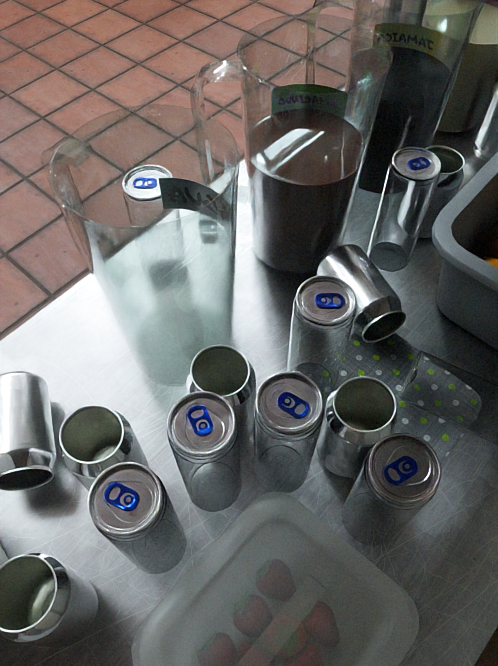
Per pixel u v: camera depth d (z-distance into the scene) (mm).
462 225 616
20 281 1023
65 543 521
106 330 659
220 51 1472
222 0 1642
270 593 473
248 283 698
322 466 563
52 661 464
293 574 505
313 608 463
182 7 1619
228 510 538
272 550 517
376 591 495
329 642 456
